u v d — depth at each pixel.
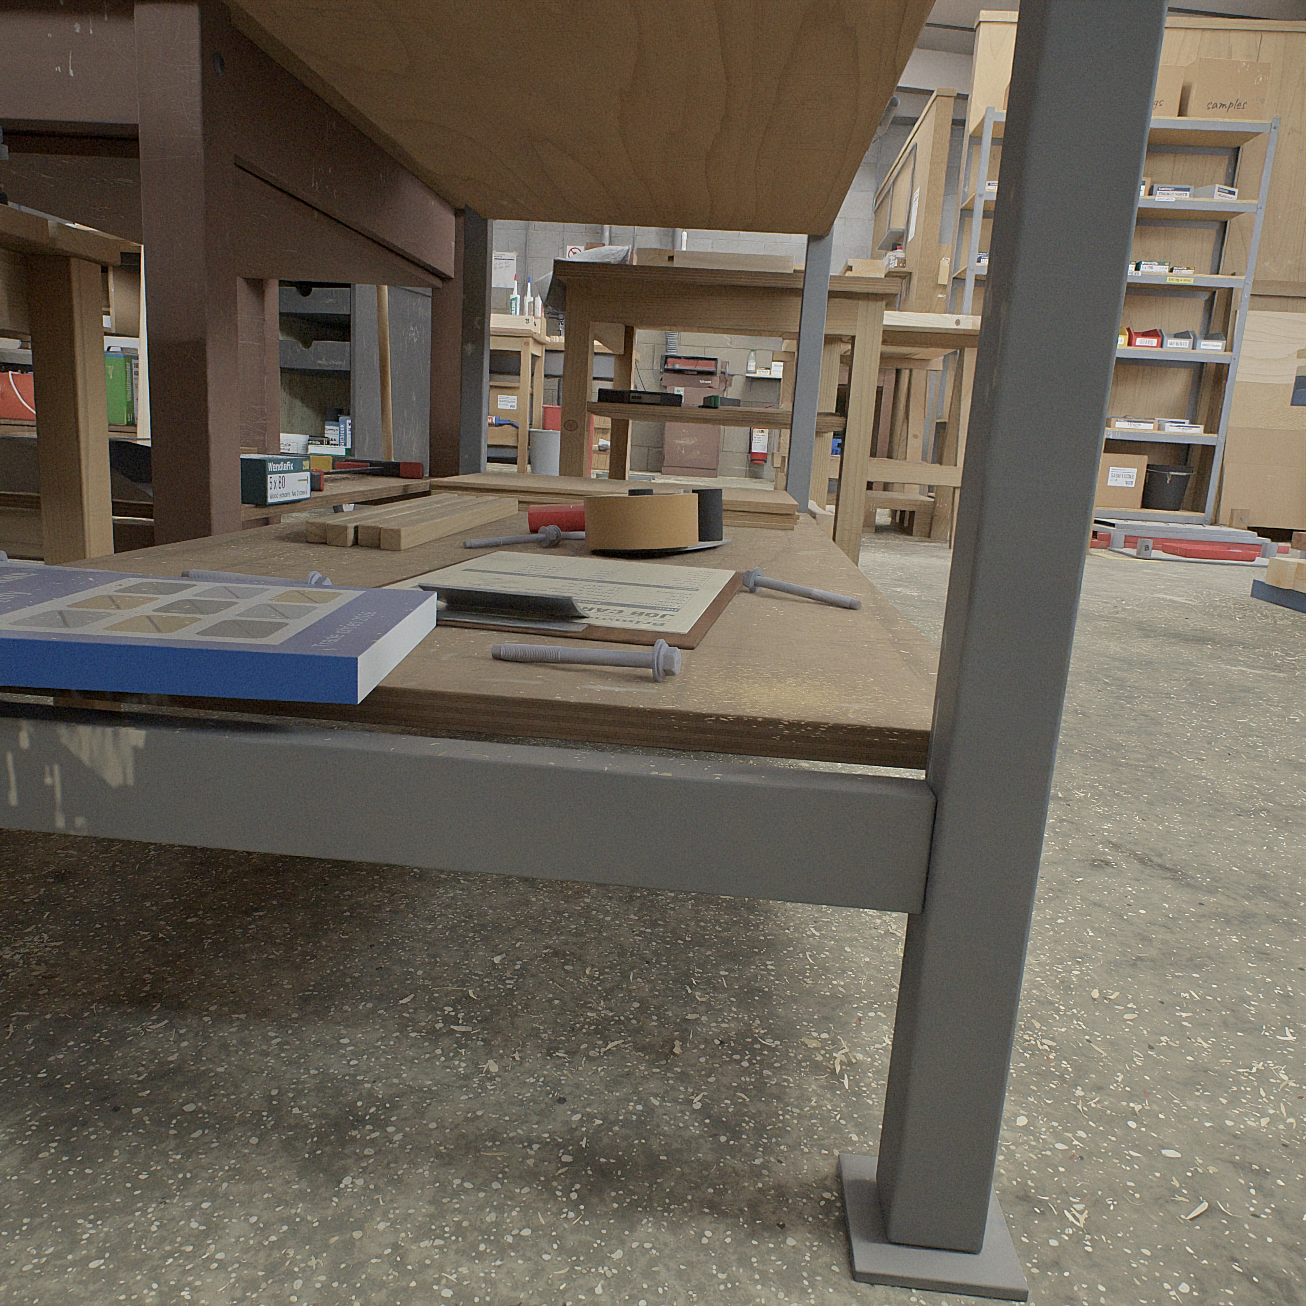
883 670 0.532
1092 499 0.361
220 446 1.104
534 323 5.370
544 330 5.554
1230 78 4.606
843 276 1.743
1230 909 0.790
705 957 0.667
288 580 0.614
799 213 1.475
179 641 0.410
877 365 1.787
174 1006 0.576
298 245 1.601
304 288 3.448
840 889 0.406
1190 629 2.150
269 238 1.553
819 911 0.743
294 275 1.956
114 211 1.411
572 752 0.423
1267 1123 0.533
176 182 1.032
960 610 0.383
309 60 0.964
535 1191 0.453
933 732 0.414
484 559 0.838
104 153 1.098
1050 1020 0.617
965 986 0.401
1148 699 1.482
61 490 0.955
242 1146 0.470
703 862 0.409
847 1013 0.612
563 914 0.714
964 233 5.150
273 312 2.089
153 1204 0.432
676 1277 0.412
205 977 0.607
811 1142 0.497
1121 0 0.329
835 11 0.782
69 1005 0.570
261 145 1.188
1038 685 0.375
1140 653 1.840
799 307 1.778
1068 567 0.366
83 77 1.032
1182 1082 0.564
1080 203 0.342
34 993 0.580
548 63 0.932
